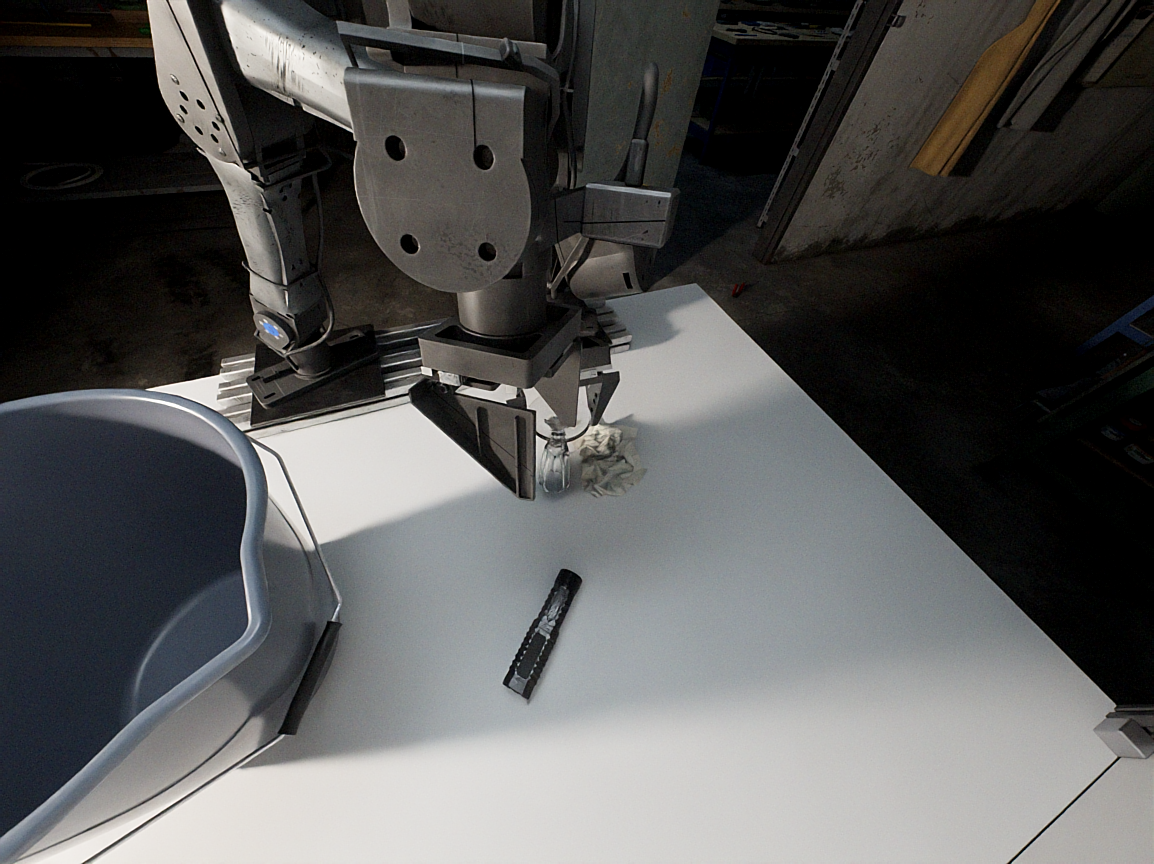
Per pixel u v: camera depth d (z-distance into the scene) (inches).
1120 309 103.80
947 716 17.66
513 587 19.66
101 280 81.49
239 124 12.13
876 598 20.63
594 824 14.76
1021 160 108.84
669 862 14.31
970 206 116.65
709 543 21.80
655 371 29.78
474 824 14.54
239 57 10.86
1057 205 133.42
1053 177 120.27
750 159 151.86
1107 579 57.36
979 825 15.52
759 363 31.18
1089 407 53.98
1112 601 55.40
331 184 114.54
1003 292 104.78
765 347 83.79
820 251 108.20
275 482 22.14
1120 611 54.61
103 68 128.75
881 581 21.20
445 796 14.93
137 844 13.65
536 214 5.77
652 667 17.99
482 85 4.59
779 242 99.90
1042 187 122.25
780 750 16.50
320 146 15.14
